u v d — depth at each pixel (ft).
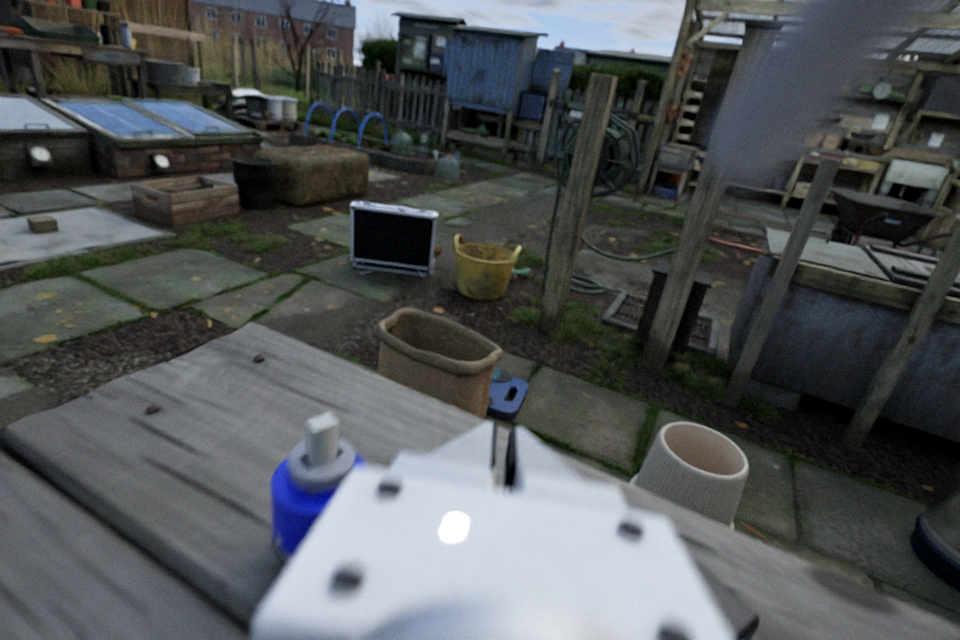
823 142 21.871
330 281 8.482
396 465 0.463
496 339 7.395
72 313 6.422
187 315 6.792
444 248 10.969
